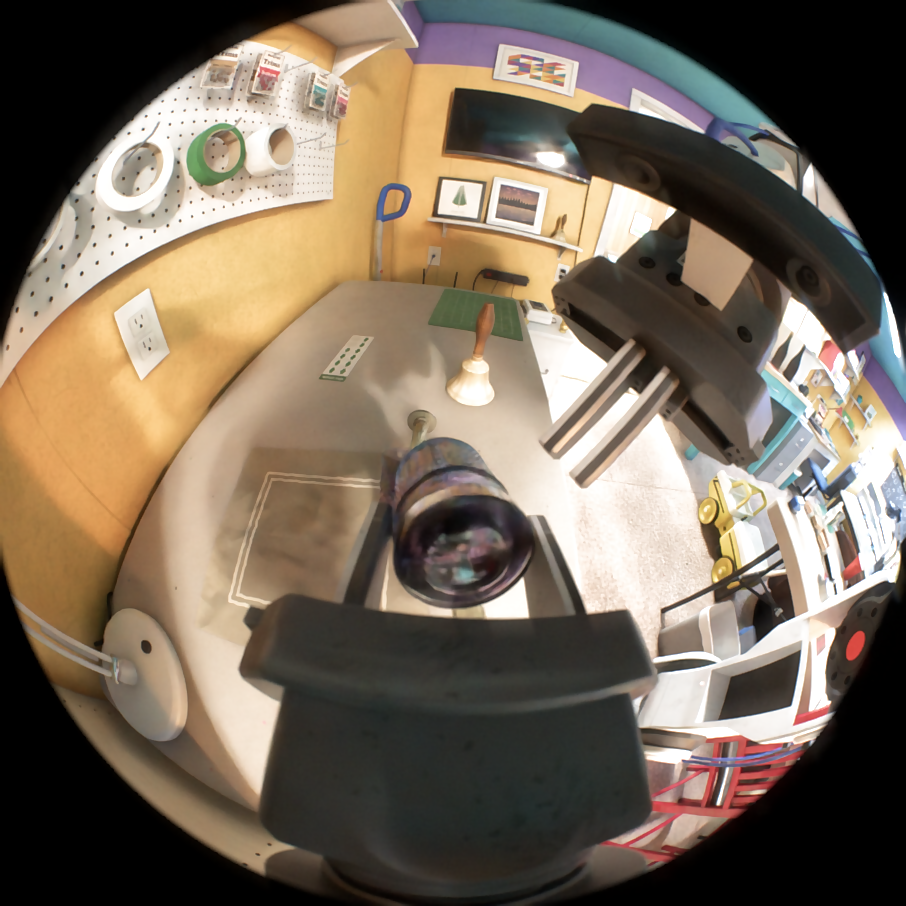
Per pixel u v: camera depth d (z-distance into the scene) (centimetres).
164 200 12.8
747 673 15.8
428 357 54.2
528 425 44.7
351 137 49.2
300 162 35.4
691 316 7.8
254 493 30.8
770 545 115.8
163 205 13.2
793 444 122.7
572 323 13.8
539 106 59.0
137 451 24.7
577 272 10.5
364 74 28.8
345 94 26.7
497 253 132.5
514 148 81.3
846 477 75.1
